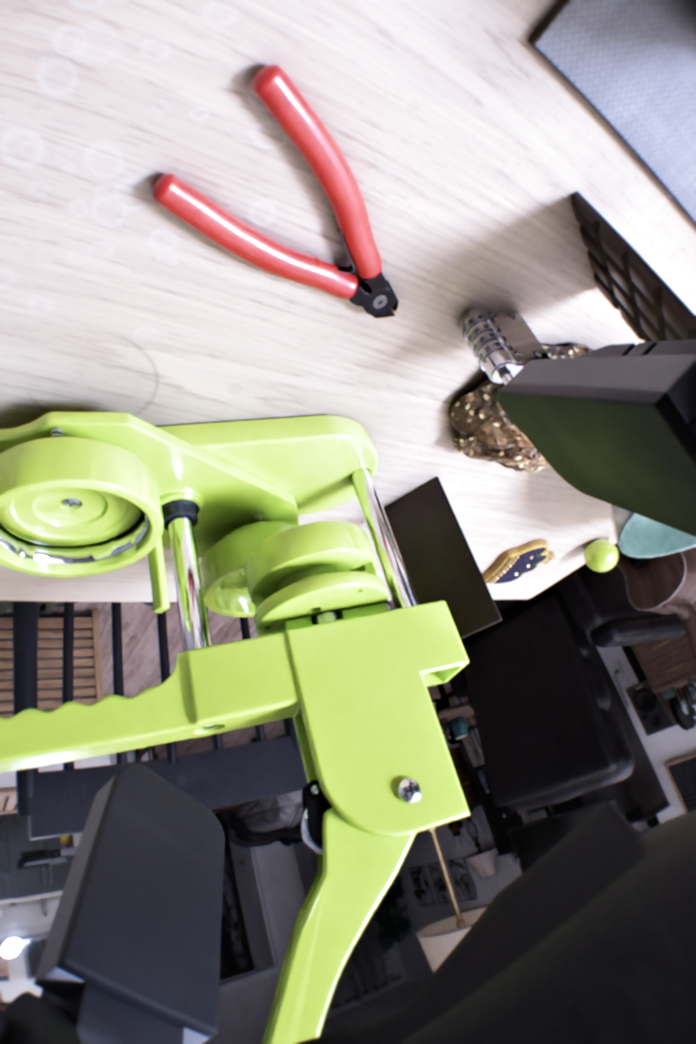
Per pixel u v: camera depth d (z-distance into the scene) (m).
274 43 0.165
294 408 0.317
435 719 0.260
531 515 0.530
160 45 0.157
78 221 0.197
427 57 0.180
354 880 0.223
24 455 0.220
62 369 0.251
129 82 0.163
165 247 0.217
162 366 0.267
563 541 0.613
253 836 5.255
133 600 0.461
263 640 0.269
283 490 0.349
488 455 0.368
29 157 0.173
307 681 0.259
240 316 0.255
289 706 0.258
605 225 0.228
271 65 0.166
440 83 0.189
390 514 0.435
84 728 0.234
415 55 0.178
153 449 0.276
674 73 0.194
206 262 0.227
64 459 0.222
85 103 0.165
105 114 0.169
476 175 0.224
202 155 0.190
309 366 0.292
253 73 0.171
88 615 2.048
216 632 2.512
